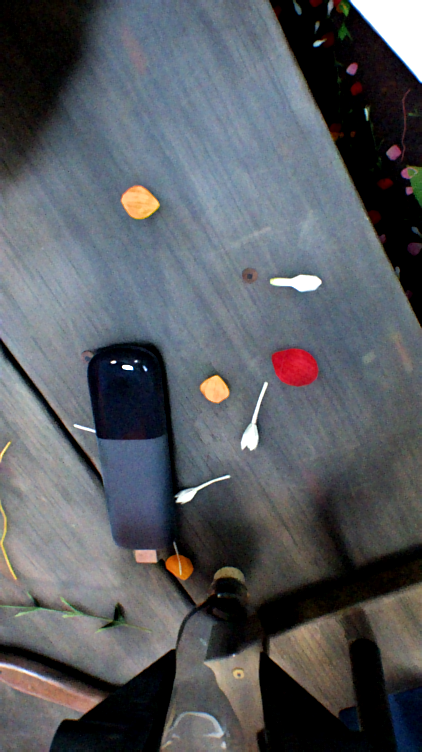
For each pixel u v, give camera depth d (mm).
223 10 207
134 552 295
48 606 326
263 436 273
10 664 330
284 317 249
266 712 219
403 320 246
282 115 219
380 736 248
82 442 282
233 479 283
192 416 272
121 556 308
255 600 312
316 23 826
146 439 259
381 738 247
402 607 283
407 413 263
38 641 337
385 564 296
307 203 230
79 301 254
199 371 262
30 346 264
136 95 220
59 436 282
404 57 824
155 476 267
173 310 252
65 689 332
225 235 238
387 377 257
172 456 281
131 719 187
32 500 298
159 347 259
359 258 237
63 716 361
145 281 248
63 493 295
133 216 234
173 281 247
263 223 235
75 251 245
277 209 232
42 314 257
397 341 250
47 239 244
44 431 281
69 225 241
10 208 240
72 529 303
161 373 264
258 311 249
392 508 283
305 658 301
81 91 221
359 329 249
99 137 227
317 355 255
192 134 224
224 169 228
